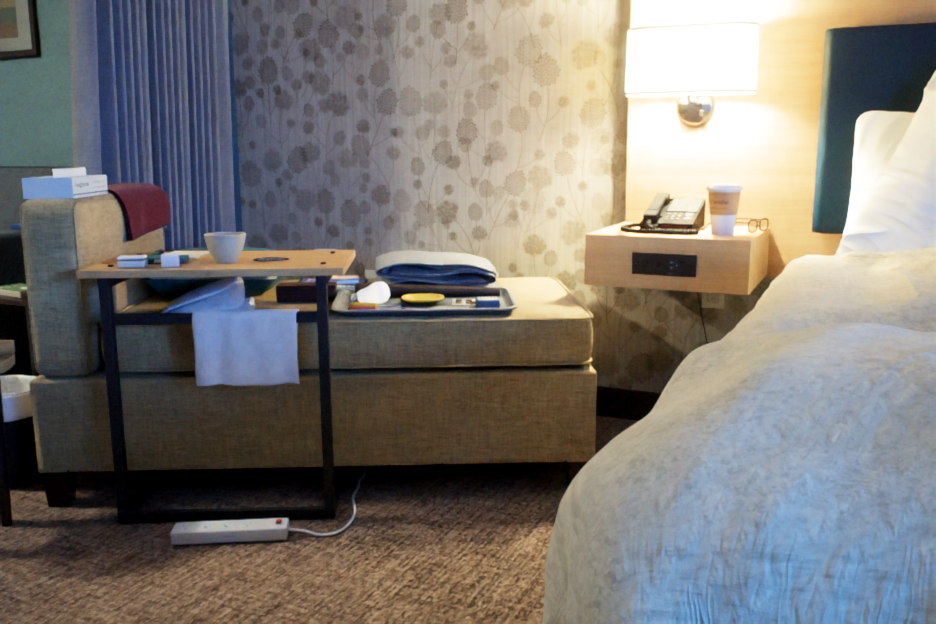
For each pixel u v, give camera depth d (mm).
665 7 2654
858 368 833
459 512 2235
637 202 2796
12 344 2090
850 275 1946
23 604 1794
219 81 3377
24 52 3890
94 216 2233
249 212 3532
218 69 3366
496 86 2985
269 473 2509
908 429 729
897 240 2102
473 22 2980
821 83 2462
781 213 2615
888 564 650
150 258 2134
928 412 736
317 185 3369
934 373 794
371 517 2208
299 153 3379
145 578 1901
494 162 3037
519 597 1814
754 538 688
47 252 2140
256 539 2067
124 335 2196
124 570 1938
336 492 2289
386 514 2226
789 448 757
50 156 3963
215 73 3297
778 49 2539
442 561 1973
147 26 3016
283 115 3380
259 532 2064
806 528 682
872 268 2061
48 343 2183
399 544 2058
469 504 2285
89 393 2212
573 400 2273
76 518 2210
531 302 2451
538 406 2272
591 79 2840
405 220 3229
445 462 2293
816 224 2528
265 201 3488
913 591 637
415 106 3130
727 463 753
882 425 745
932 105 2233
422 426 2268
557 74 2886
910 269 1940
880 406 763
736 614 684
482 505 2278
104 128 2910
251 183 3503
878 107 2403
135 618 1740
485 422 2274
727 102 2626
